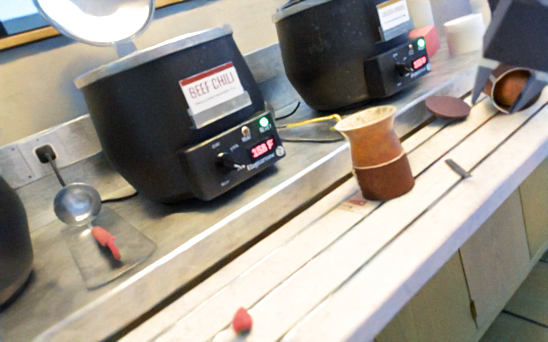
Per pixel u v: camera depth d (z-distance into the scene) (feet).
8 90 2.948
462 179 1.914
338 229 1.891
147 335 1.626
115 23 2.886
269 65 3.976
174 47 2.014
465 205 1.713
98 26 2.824
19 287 1.976
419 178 2.095
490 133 2.317
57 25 2.655
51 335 1.526
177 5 3.644
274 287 1.620
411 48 2.927
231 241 1.962
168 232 2.047
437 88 2.888
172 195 2.285
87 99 2.202
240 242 1.993
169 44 2.001
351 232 1.826
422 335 3.104
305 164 2.301
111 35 2.838
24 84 3.003
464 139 2.345
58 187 3.061
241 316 1.409
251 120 2.187
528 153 1.951
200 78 2.005
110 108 2.090
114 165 2.287
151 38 3.529
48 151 2.769
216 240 1.913
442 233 1.585
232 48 2.318
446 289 3.260
